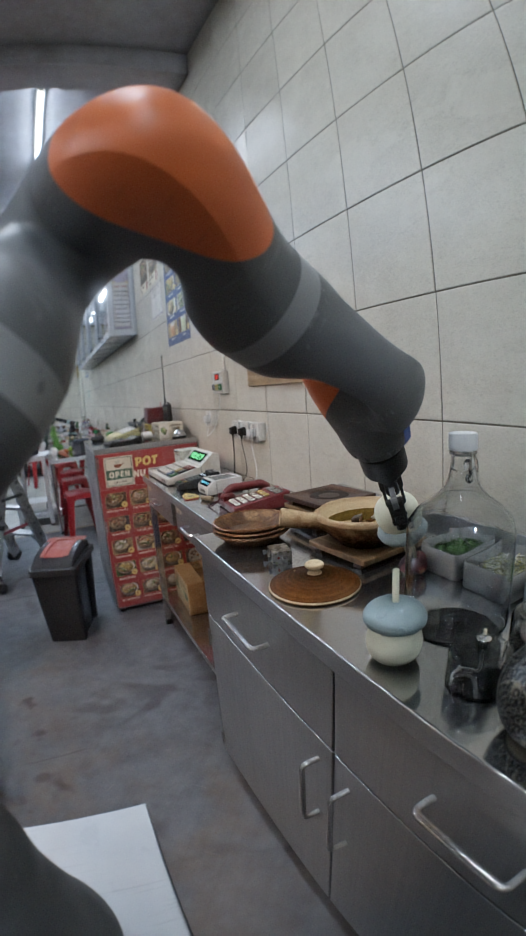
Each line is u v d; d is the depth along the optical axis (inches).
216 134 11.31
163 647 88.39
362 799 24.84
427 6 28.87
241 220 12.97
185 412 113.51
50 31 65.03
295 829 36.07
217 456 83.08
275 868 39.20
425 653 23.99
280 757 36.63
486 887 15.04
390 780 21.97
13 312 9.29
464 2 25.45
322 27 42.32
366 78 38.99
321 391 22.70
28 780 51.78
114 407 226.82
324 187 49.85
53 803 48.13
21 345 9.49
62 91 88.12
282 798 37.84
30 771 53.58
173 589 108.48
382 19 34.12
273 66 53.64
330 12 40.23
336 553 38.67
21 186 12.21
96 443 110.70
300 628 28.87
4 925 7.63
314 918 32.42
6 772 52.77
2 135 101.19
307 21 44.35
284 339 17.41
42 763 55.45
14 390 9.51
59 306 10.61
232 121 67.99
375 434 23.84
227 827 45.43
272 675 35.44
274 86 54.59
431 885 18.75
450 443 24.18
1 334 9.10
